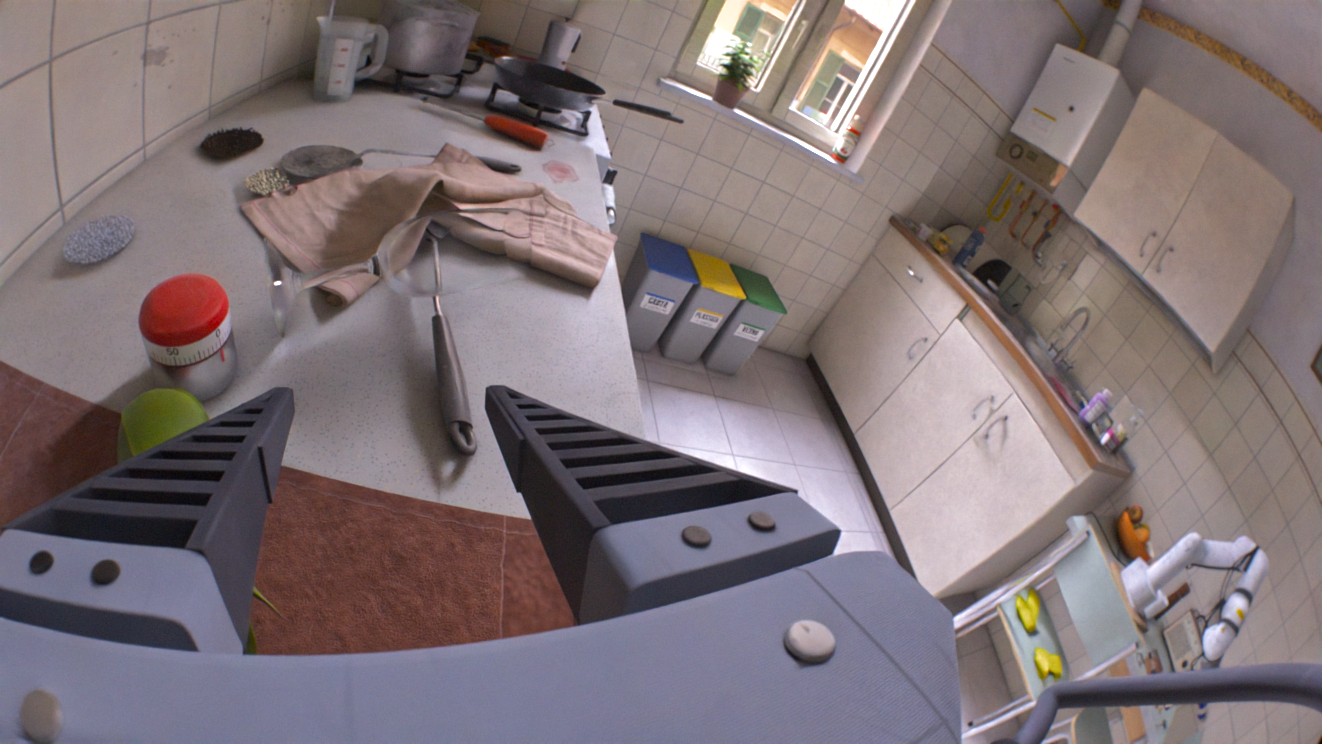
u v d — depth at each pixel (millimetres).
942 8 1335
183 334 205
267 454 79
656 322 1923
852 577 57
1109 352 1293
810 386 2363
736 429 1896
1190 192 748
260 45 533
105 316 236
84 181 276
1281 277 464
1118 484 1143
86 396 194
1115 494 1158
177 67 363
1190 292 782
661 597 60
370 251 381
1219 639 354
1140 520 949
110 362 218
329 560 214
